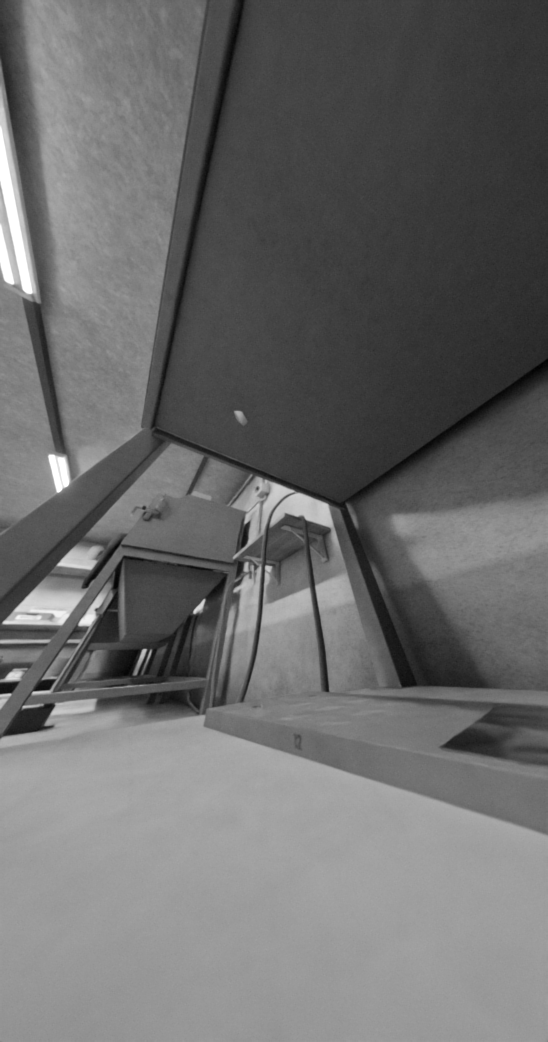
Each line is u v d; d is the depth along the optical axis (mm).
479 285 280
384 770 89
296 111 186
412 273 269
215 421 421
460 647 356
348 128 193
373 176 213
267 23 160
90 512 266
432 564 448
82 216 1079
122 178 1000
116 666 2080
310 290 277
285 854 58
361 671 476
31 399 1786
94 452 2248
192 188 209
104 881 53
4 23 752
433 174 214
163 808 80
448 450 529
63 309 1352
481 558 384
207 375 353
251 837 64
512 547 356
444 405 415
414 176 214
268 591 985
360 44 167
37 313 1339
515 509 373
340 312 296
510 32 166
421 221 237
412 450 503
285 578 910
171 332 301
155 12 749
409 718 129
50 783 102
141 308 1364
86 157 955
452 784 75
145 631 1016
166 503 1340
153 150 949
